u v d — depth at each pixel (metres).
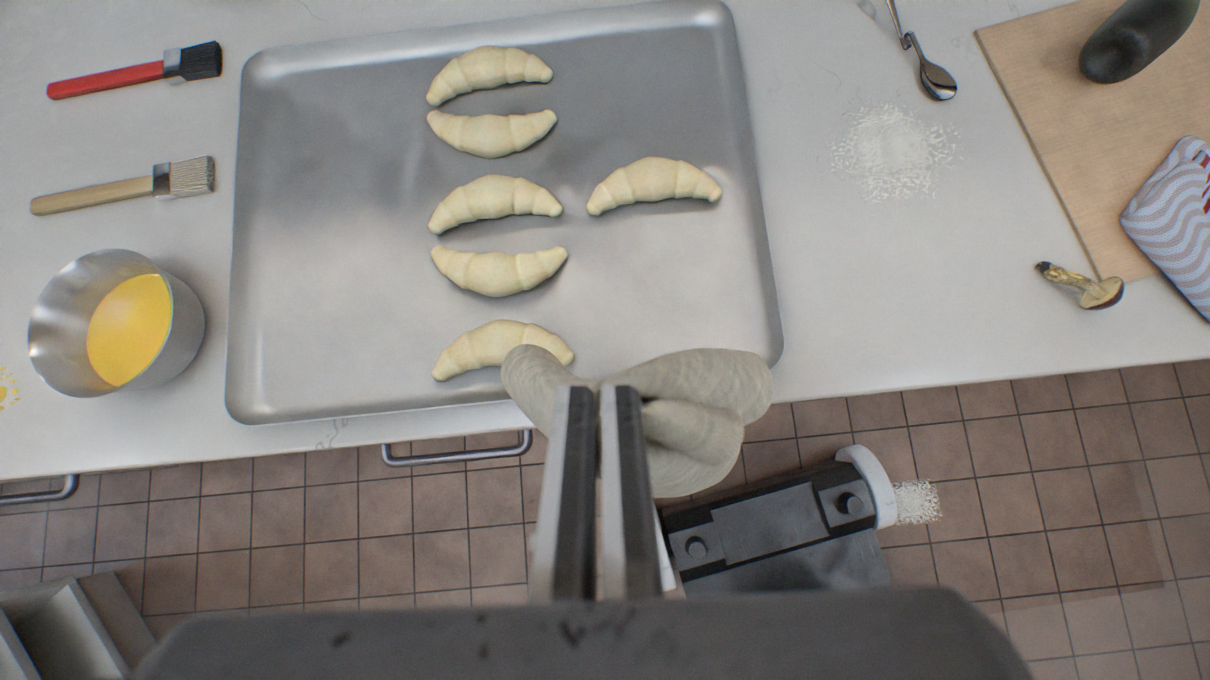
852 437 1.318
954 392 1.330
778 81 0.513
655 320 0.469
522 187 0.473
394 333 0.476
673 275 0.477
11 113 0.541
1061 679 1.197
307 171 0.511
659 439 0.138
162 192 0.505
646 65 0.518
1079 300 0.461
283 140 0.518
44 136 0.534
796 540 1.097
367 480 1.343
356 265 0.490
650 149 0.501
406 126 0.516
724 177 0.493
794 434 1.325
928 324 0.462
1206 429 1.289
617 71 0.518
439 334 0.474
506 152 0.495
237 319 0.472
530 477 1.330
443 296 0.481
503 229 0.491
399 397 0.463
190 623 0.055
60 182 0.523
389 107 0.521
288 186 0.508
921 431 1.315
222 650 0.052
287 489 1.347
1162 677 1.189
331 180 0.508
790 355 0.462
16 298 0.501
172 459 0.465
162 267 0.501
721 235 0.482
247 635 0.054
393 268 0.488
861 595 0.059
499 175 0.482
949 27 0.518
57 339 0.451
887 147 0.495
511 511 1.316
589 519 0.083
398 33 0.515
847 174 0.492
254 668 0.051
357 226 0.497
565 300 0.476
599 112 0.511
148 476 1.366
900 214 0.483
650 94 0.512
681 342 0.465
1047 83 0.498
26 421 0.477
